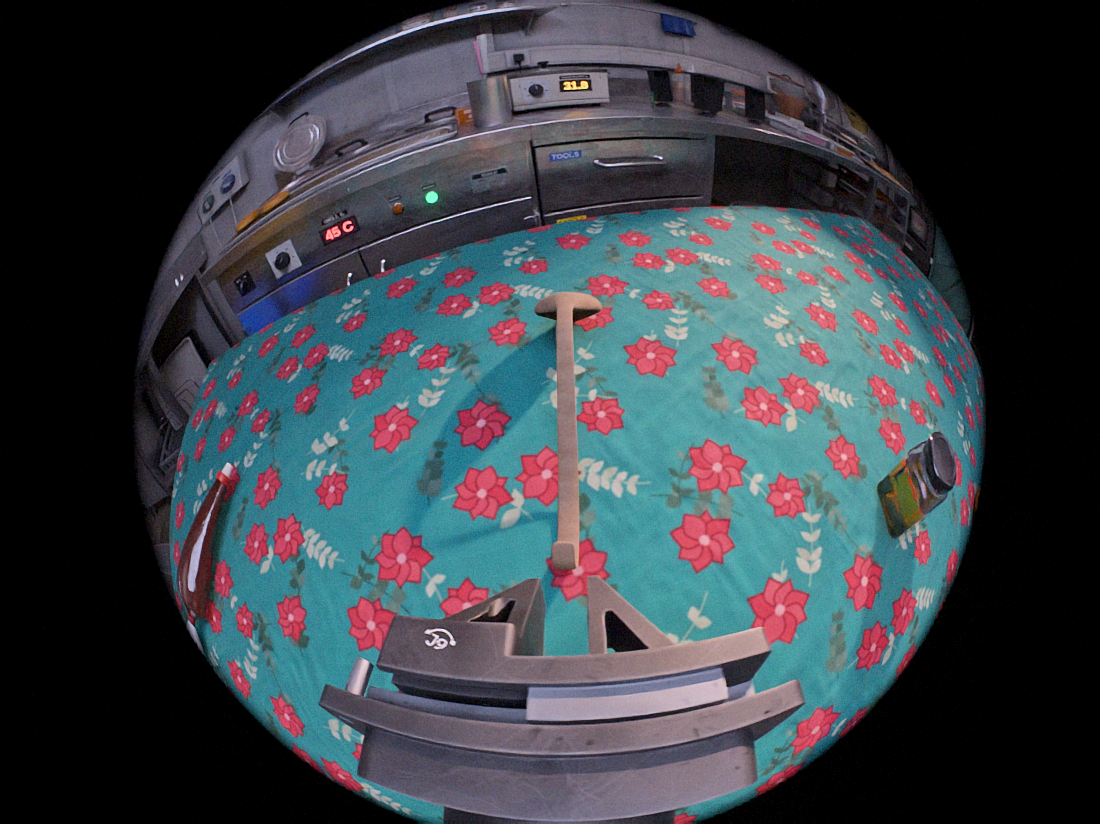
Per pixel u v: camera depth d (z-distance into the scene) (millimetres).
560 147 673
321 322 548
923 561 215
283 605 270
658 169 760
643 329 444
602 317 463
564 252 571
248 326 730
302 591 281
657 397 382
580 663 64
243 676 198
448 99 921
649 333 439
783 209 685
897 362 380
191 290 972
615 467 340
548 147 667
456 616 90
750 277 502
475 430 379
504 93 578
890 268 547
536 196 783
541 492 332
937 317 446
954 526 213
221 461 390
